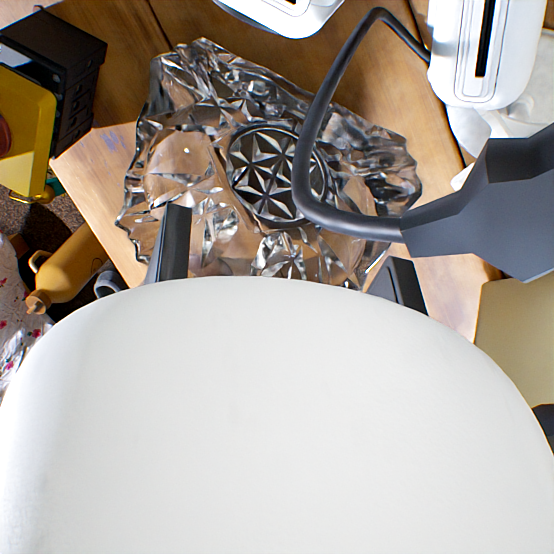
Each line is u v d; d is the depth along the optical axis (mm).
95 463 60
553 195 103
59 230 1537
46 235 1561
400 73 340
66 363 72
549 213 105
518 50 201
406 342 76
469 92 211
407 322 79
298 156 178
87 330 74
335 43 342
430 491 61
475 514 62
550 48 298
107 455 61
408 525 58
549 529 67
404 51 333
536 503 68
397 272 111
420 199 378
